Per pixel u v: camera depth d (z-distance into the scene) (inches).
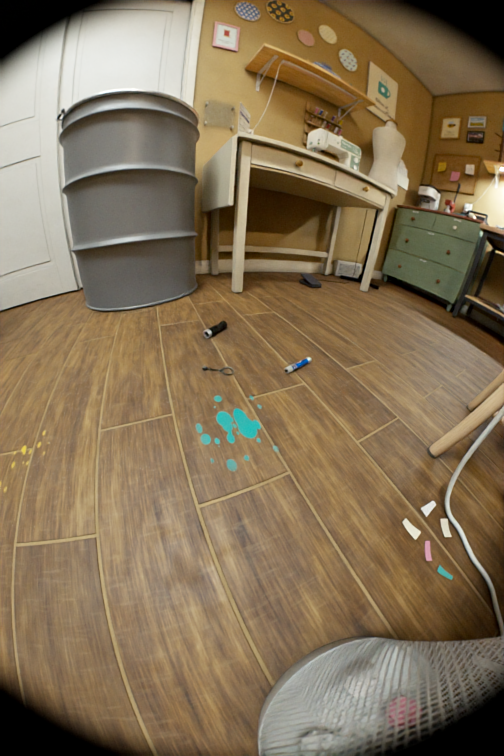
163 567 7.56
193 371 19.87
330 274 70.73
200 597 6.70
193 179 27.53
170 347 23.00
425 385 20.92
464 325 47.64
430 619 4.89
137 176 20.31
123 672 3.18
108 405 15.43
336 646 4.46
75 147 14.88
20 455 10.20
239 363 21.44
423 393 19.70
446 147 40.57
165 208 25.75
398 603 6.02
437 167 48.43
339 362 23.08
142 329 26.21
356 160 36.52
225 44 16.19
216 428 14.89
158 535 8.79
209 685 3.47
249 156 25.15
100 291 29.05
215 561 8.19
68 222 33.22
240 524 9.82
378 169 41.00
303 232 58.01
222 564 8.09
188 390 17.76
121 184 20.03
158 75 19.26
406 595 6.26
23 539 6.31
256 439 14.41
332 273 70.87
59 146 21.41
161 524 9.28
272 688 3.44
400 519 9.77
